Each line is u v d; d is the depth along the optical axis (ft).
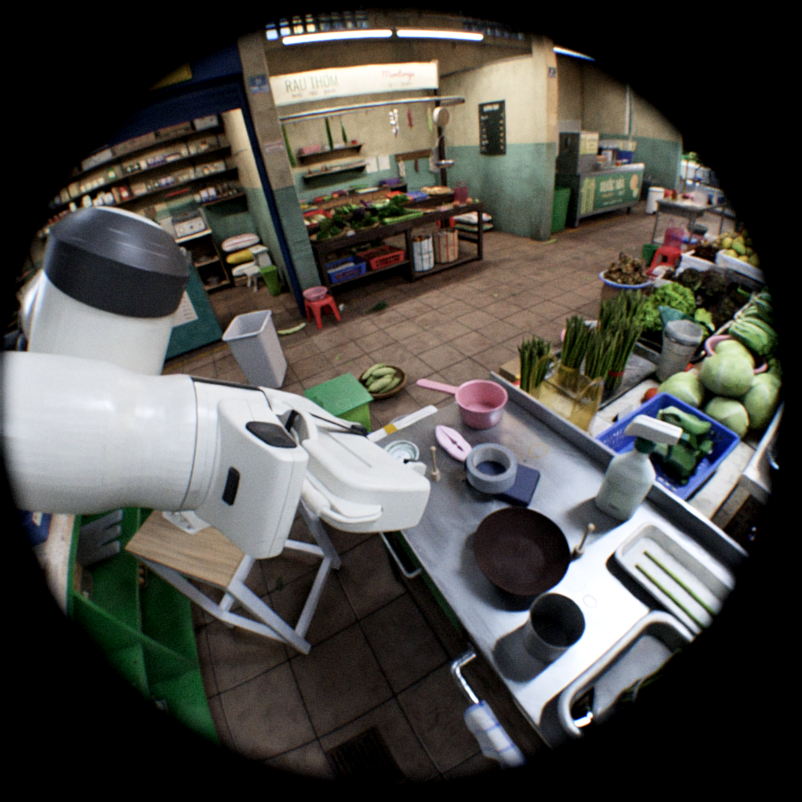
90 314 0.610
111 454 0.500
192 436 0.591
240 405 0.666
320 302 10.705
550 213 14.559
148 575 4.678
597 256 12.944
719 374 2.921
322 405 5.622
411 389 7.864
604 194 15.759
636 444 1.876
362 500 0.672
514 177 14.944
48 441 0.435
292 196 9.583
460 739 3.063
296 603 4.490
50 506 0.467
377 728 3.254
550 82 11.222
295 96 10.074
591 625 1.743
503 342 8.874
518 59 11.661
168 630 4.013
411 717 3.306
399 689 3.549
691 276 5.332
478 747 2.966
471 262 14.009
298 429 0.858
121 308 0.638
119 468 0.515
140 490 0.559
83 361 0.536
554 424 2.898
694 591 1.721
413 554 2.533
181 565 2.729
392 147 17.786
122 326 0.658
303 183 16.717
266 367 8.244
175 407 0.593
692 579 1.780
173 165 13.636
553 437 2.872
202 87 7.365
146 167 12.624
